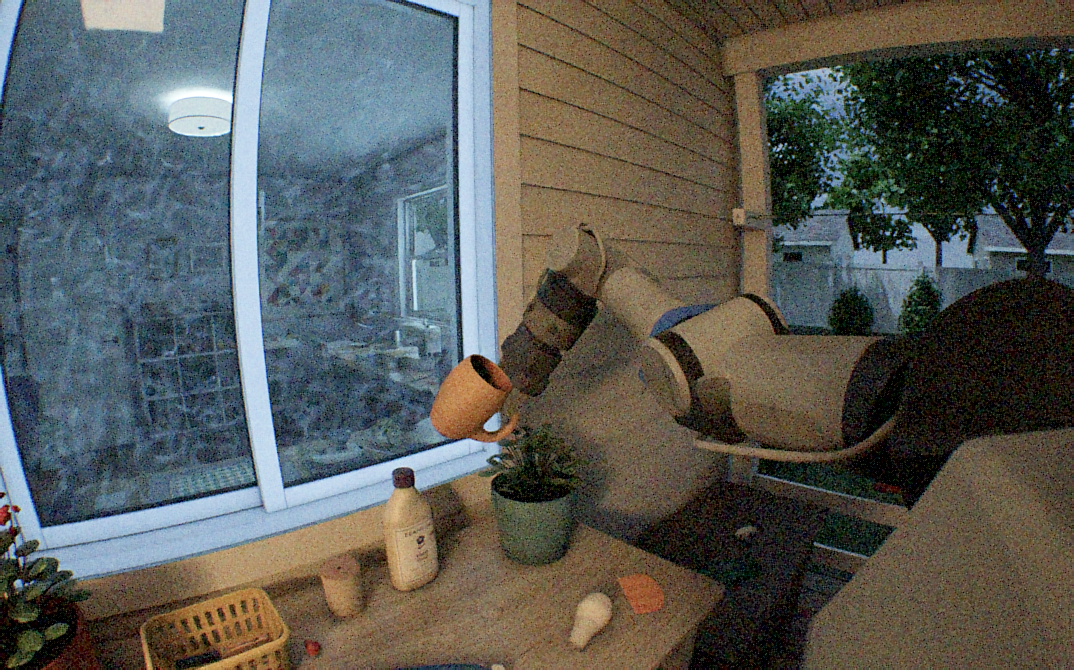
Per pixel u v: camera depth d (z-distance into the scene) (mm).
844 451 212
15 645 259
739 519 1458
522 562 814
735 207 1846
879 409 201
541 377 667
